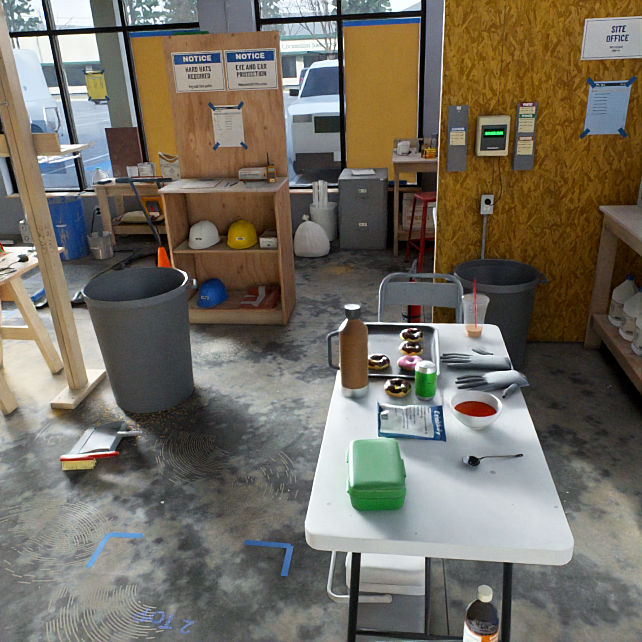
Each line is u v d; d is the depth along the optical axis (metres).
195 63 4.005
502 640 1.598
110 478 2.747
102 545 2.357
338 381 2.007
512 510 1.404
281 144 4.155
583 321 3.782
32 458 2.915
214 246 4.217
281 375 3.598
